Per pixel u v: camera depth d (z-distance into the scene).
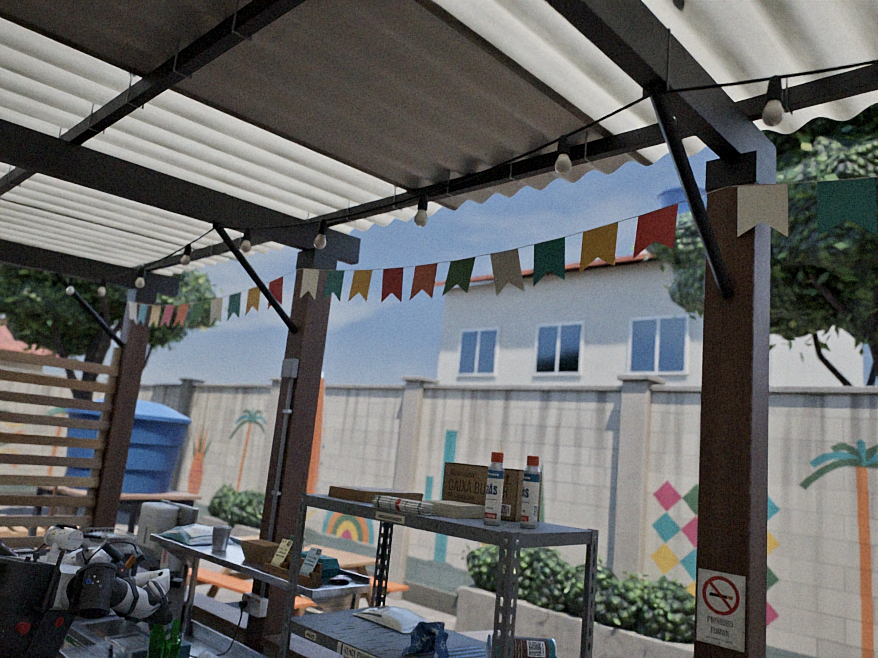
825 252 6.589
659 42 1.582
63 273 4.425
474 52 1.958
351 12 1.773
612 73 1.974
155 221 3.821
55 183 3.294
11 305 11.033
